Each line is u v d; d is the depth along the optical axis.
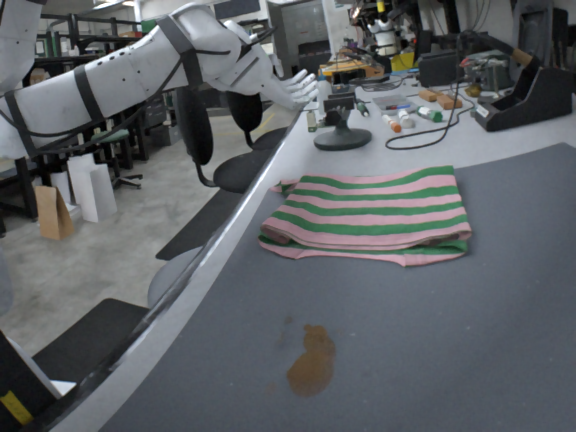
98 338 0.954
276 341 0.162
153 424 0.107
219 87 0.516
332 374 0.121
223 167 1.518
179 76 0.448
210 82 0.512
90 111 0.420
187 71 0.439
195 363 0.155
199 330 0.188
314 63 11.353
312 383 0.118
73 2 7.382
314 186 0.373
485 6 1.086
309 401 0.106
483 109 0.422
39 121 0.404
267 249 0.280
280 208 0.328
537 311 0.077
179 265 0.708
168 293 0.243
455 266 0.168
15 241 1.842
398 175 0.338
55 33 3.619
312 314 0.180
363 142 0.526
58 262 1.569
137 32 4.523
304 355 0.143
